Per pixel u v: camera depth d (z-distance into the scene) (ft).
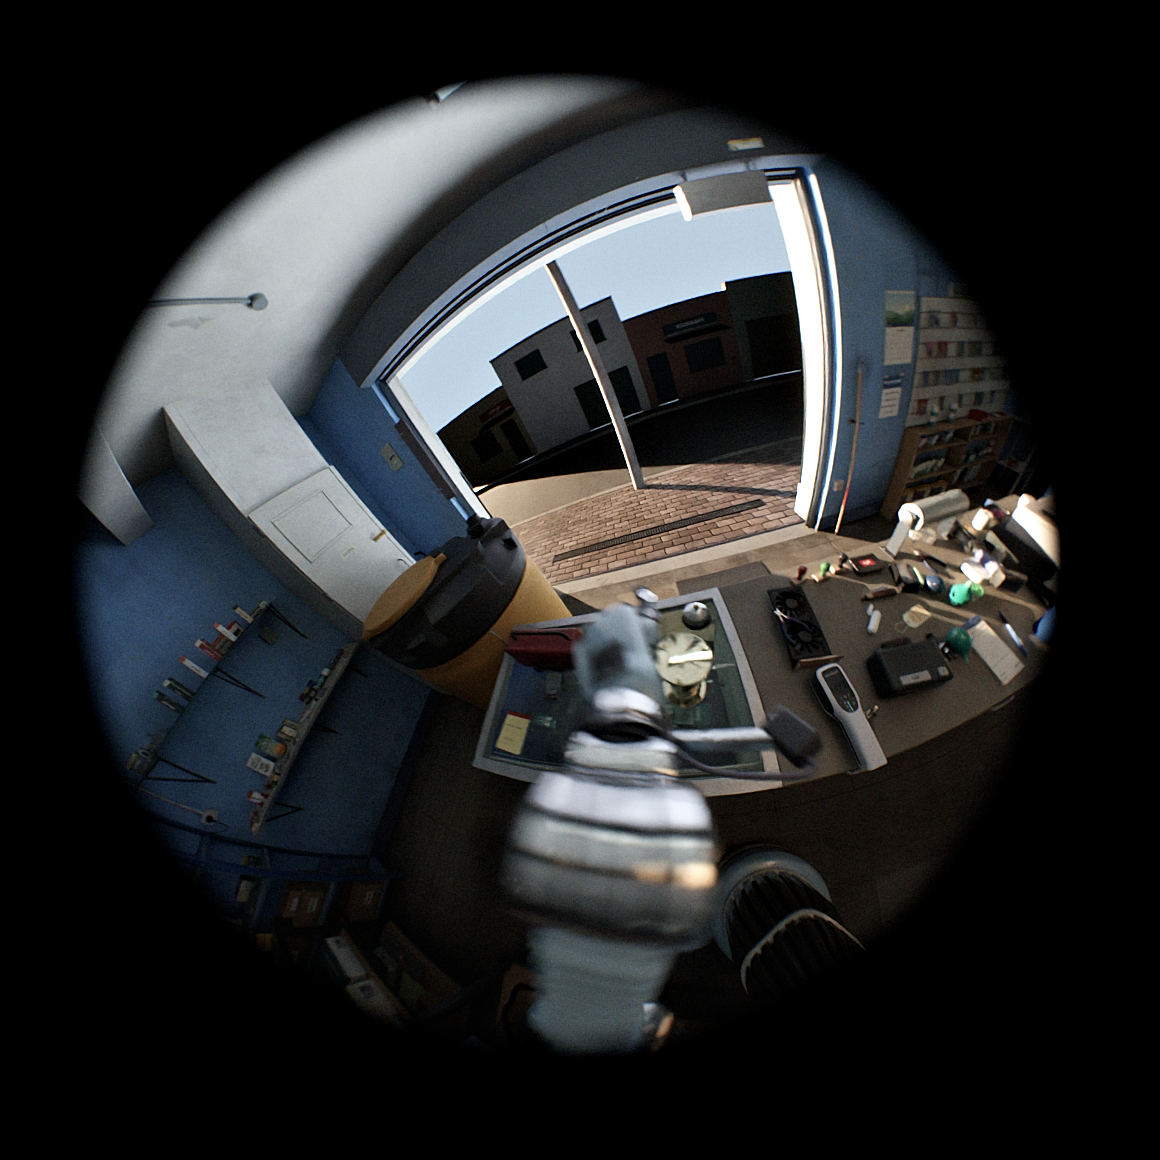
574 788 0.228
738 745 0.274
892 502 3.089
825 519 4.323
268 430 2.223
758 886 0.905
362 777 3.493
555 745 2.817
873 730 0.656
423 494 5.657
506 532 3.684
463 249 1.775
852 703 0.764
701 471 9.635
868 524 3.707
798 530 4.957
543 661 2.162
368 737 4.081
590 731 0.382
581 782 0.241
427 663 2.664
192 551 1.636
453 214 1.414
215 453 1.440
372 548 4.114
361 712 4.187
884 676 0.718
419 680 5.936
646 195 1.235
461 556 3.302
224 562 2.211
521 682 2.794
